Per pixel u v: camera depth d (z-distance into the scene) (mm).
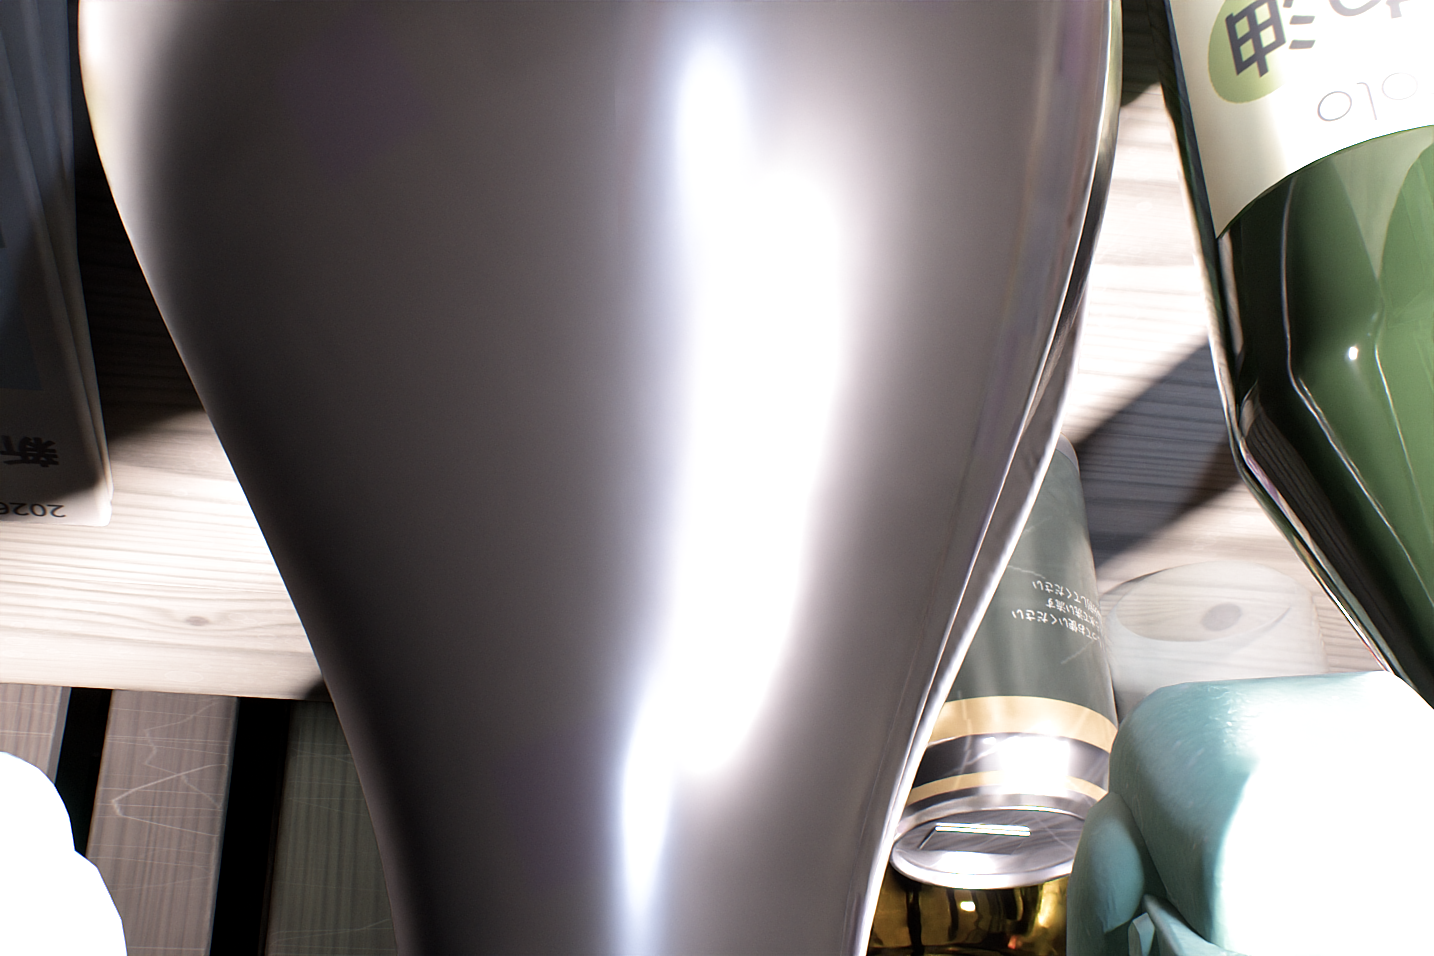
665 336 208
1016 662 471
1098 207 256
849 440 214
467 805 206
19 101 393
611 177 208
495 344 209
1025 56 227
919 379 218
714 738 205
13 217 412
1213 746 88
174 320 240
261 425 228
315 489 222
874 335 215
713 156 209
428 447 212
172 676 659
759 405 210
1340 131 294
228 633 634
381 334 214
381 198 213
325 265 217
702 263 208
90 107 254
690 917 199
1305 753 87
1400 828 84
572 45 209
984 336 225
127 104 240
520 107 209
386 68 213
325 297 218
